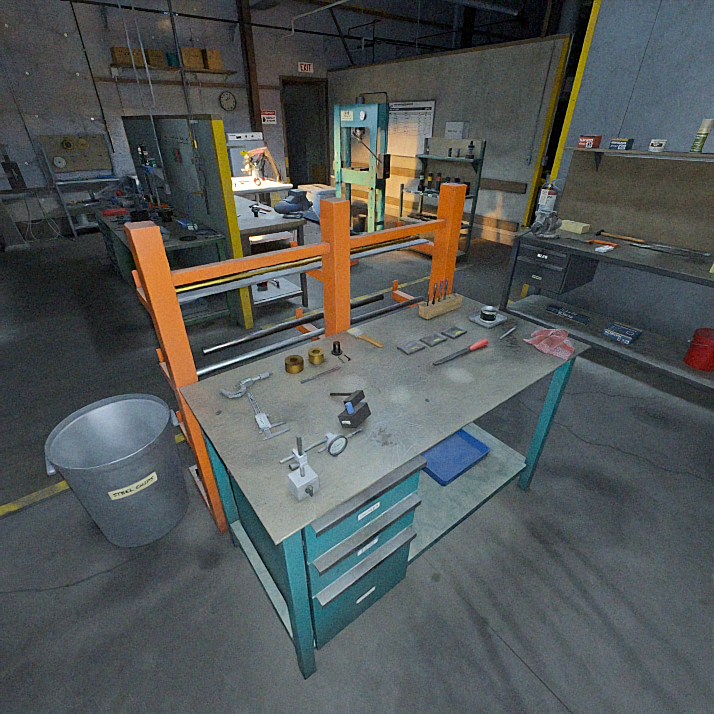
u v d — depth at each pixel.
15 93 5.701
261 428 1.192
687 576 1.711
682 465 2.259
